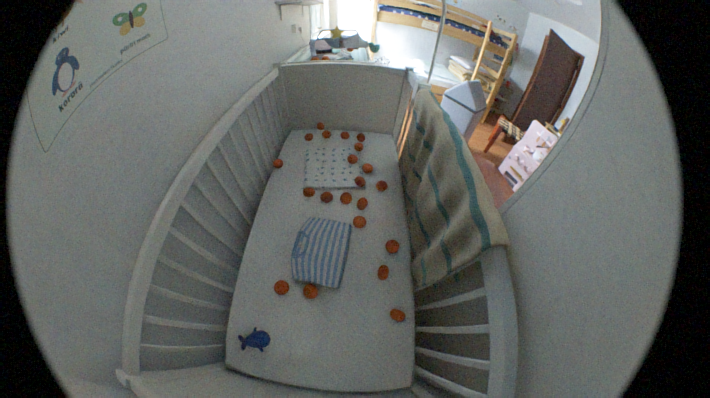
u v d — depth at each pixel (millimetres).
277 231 737
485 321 369
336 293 608
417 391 391
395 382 425
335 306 583
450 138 430
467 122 1476
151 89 234
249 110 718
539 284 230
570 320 120
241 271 634
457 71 2203
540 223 257
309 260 621
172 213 336
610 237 78
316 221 712
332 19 2133
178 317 346
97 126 119
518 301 277
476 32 1379
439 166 480
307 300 591
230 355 448
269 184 874
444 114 489
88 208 122
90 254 117
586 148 131
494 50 1470
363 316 564
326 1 1728
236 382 352
